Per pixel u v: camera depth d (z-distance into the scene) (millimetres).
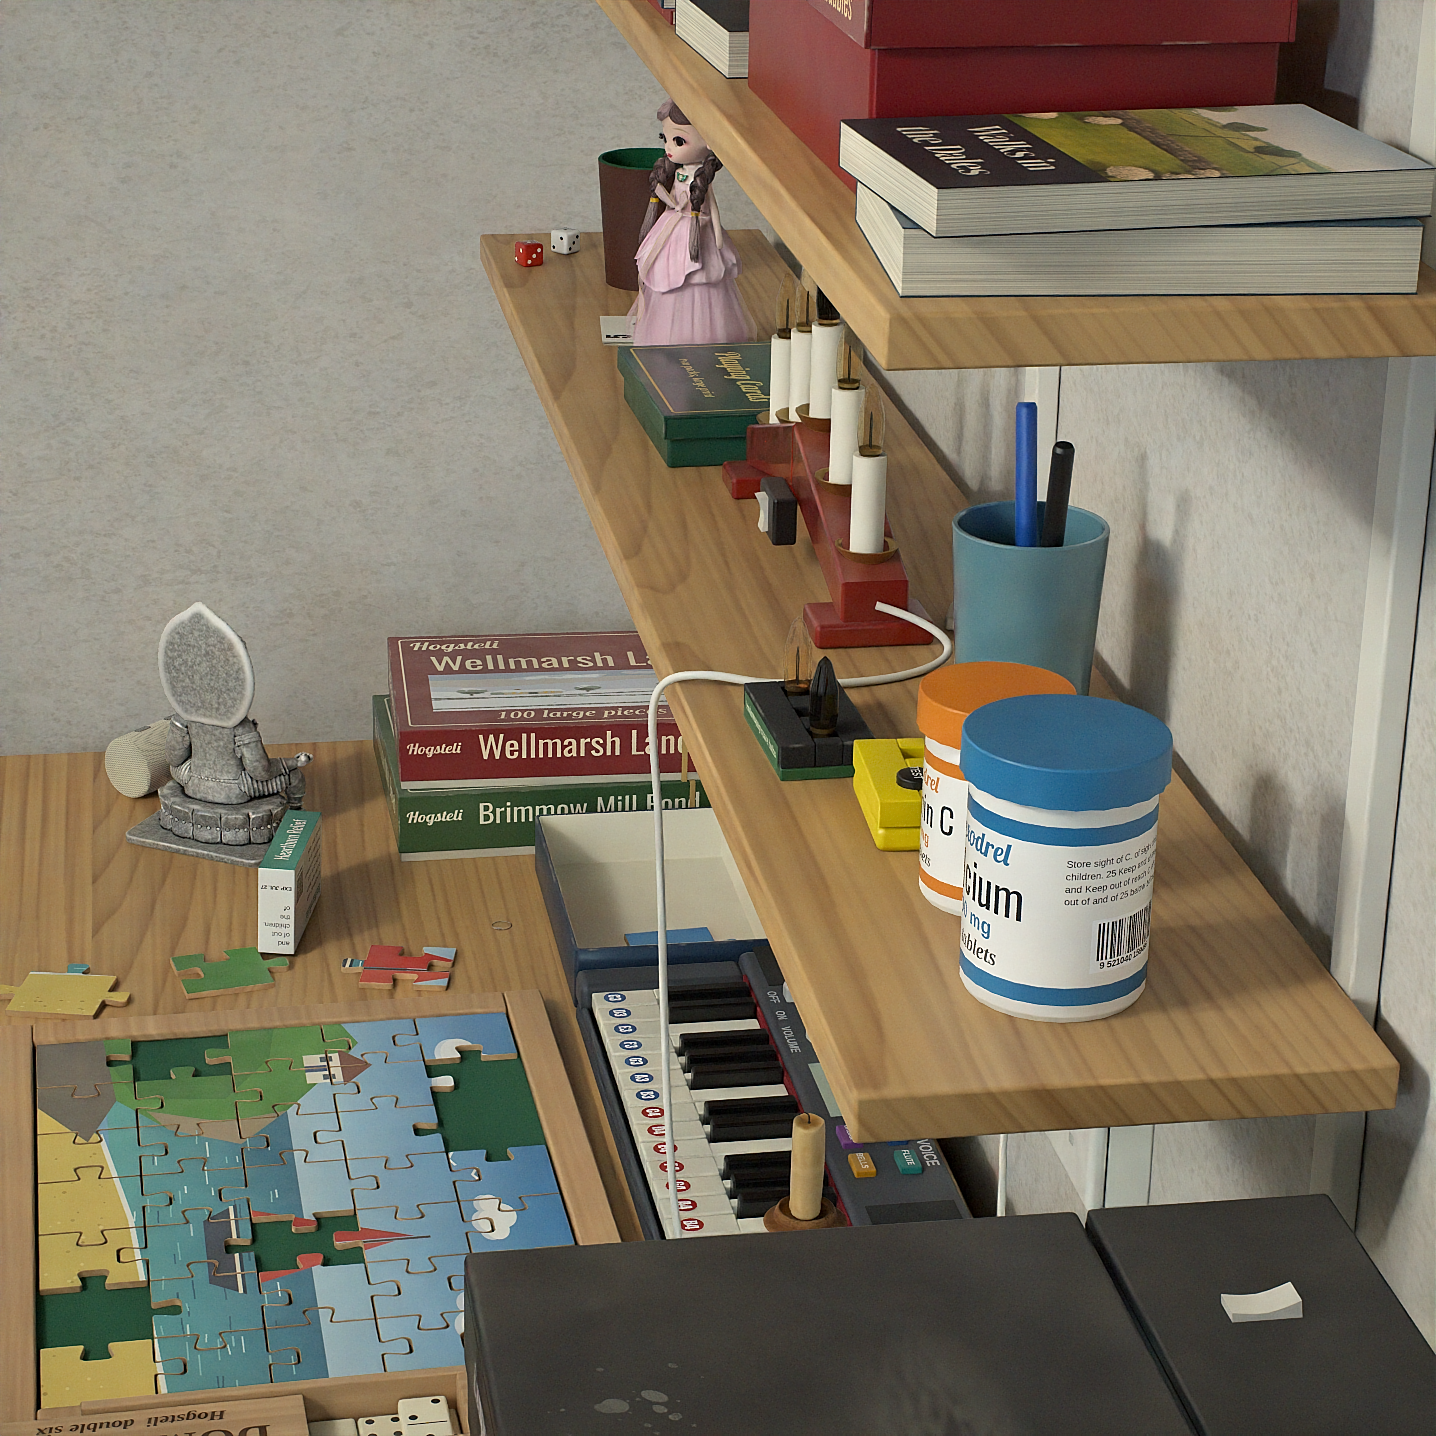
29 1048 2054
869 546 1652
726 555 1778
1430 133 1183
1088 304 1126
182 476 2514
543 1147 1956
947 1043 1256
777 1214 1631
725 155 1399
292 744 2556
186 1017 2097
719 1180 1870
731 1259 1145
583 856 2348
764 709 1524
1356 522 1309
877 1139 1223
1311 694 1368
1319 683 1358
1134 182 1117
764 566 1763
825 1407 1062
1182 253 1133
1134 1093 1234
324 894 2303
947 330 1114
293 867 2189
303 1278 1816
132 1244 1846
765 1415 1058
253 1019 2096
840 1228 1166
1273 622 1411
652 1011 2063
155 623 2552
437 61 2433
